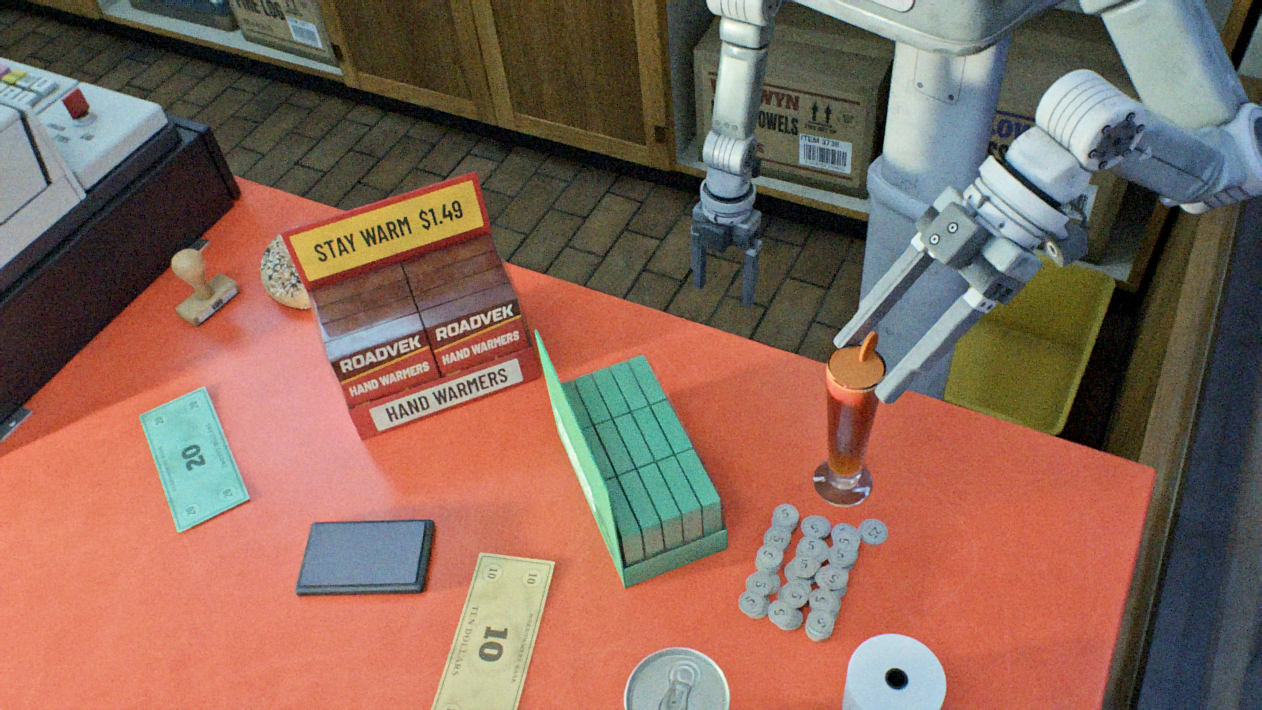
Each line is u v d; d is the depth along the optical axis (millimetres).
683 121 2423
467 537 917
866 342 796
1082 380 2115
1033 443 934
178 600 898
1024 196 711
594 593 873
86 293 1081
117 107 1110
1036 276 2073
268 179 2729
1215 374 1281
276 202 1229
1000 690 794
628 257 2441
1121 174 740
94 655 871
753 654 828
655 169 2563
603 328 1062
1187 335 1379
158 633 880
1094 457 920
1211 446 1216
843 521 898
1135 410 1535
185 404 1037
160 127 1117
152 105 1107
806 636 834
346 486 961
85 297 1081
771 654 827
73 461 1004
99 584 914
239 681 846
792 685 809
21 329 1026
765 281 2359
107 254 1090
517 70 2455
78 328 1085
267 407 1029
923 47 936
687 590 868
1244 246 1413
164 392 1052
